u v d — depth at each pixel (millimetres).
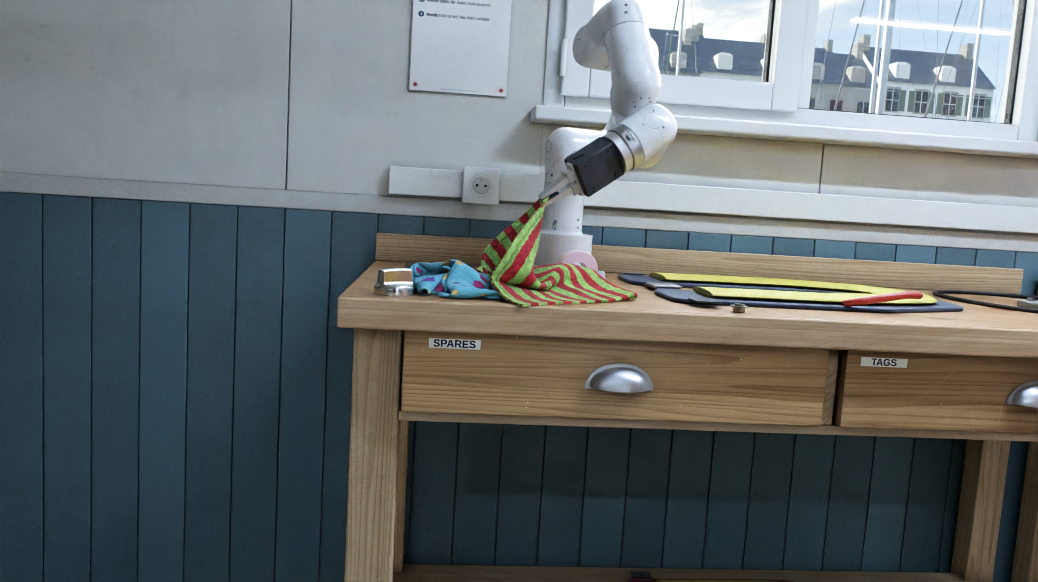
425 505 1901
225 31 1745
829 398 1290
